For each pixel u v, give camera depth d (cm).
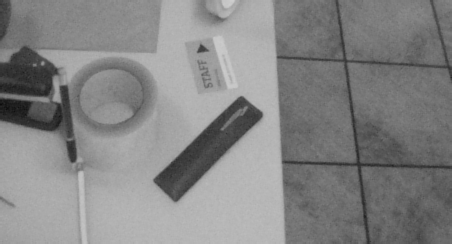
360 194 179.4
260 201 80.7
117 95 87.7
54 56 92.6
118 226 77.5
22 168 81.3
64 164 82.1
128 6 99.1
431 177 183.9
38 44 93.5
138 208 79.1
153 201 79.8
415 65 209.2
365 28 217.4
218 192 81.1
